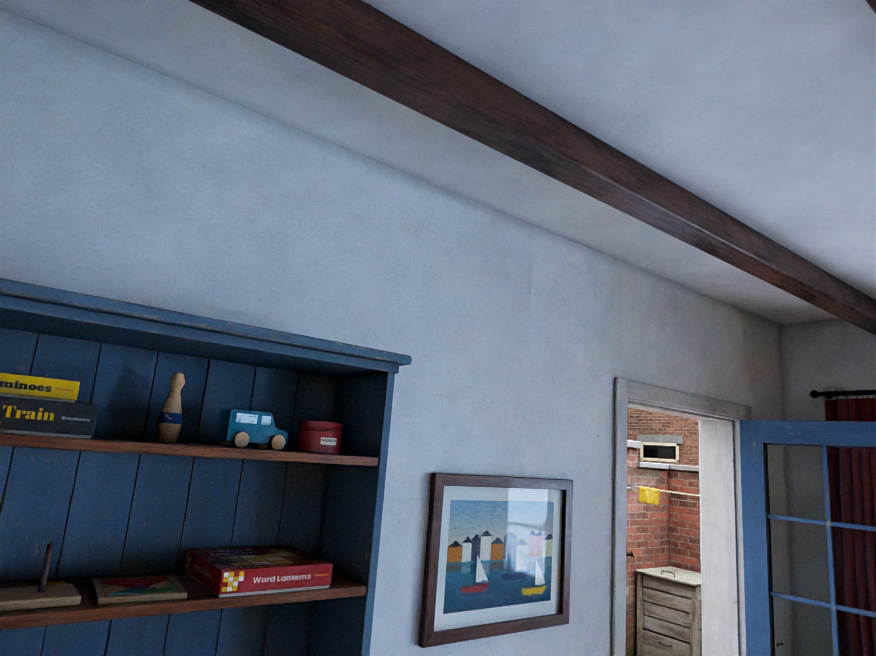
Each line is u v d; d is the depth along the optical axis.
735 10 1.098
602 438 2.276
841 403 2.861
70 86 1.304
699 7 1.097
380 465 1.359
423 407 1.781
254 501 1.427
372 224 1.747
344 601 1.368
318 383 1.566
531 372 2.082
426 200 1.884
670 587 5.899
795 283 2.268
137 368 1.306
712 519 2.985
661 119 1.458
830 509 2.602
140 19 1.243
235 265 1.482
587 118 1.478
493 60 1.288
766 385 3.164
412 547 1.698
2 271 1.190
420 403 1.776
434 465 1.780
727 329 2.977
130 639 1.237
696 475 6.553
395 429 1.711
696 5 1.093
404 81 1.205
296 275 1.580
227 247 1.475
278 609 1.431
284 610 1.440
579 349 2.256
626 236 2.219
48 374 1.205
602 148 1.562
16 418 0.978
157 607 1.052
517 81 1.353
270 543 1.438
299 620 1.459
